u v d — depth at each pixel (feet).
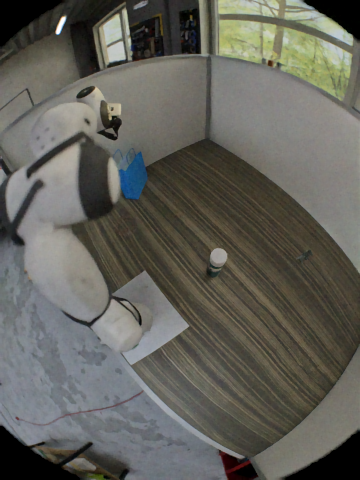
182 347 2.126
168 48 4.391
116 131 2.172
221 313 2.336
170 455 1.907
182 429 2.636
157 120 3.069
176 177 3.611
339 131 1.509
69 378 3.326
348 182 1.879
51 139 0.561
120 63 7.670
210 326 2.256
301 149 2.400
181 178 3.590
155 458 1.768
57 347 3.834
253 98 2.441
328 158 2.011
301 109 1.847
